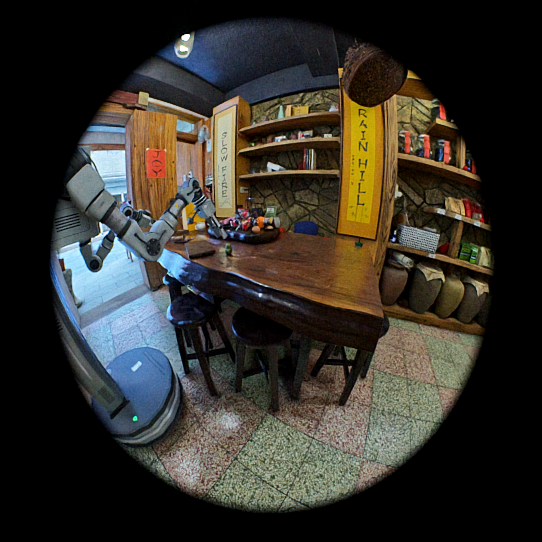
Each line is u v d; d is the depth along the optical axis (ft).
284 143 4.714
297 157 5.431
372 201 3.908
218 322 2.663
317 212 5.816
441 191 3.223
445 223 3.391
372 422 1.843
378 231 4.100
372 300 1.305
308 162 4.732
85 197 0.643
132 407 1.299
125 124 3.554
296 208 6.133
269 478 1.260
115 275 6.714
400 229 3.970
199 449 1.525
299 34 2.022
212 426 1.930
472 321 2.865
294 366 3.230
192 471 1.184
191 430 1.780
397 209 4.287
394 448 1.289
